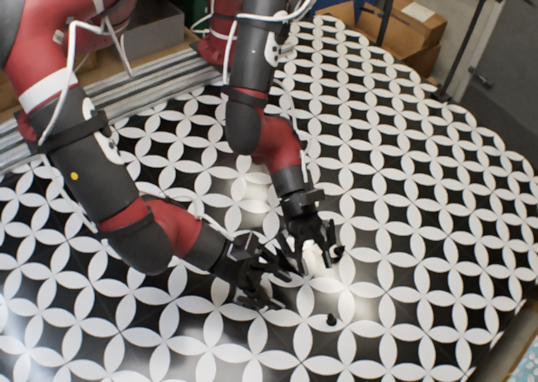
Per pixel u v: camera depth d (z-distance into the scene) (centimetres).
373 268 102.5
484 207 119.5
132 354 82.8
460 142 136.6
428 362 88.2
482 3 119.9
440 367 87.6
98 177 57.7
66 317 85.4
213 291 94.2
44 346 80.4
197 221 79.4
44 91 52.9
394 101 145.6
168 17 251.0
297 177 91.8
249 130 82.9
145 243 62.9
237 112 82.2
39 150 55.6
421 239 109.6
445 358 89.1
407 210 115.3
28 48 50.7
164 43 241.9
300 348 88.1
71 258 94.5
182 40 249.2
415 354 89.3
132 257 63.5
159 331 86.8
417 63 241.5
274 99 138.1
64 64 55.3
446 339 92.1
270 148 89.1
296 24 171.1
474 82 260.2
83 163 56.5
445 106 148.3
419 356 89.0
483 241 111.4
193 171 115.3
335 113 137.3
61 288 89.4
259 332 89.4
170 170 114.6
